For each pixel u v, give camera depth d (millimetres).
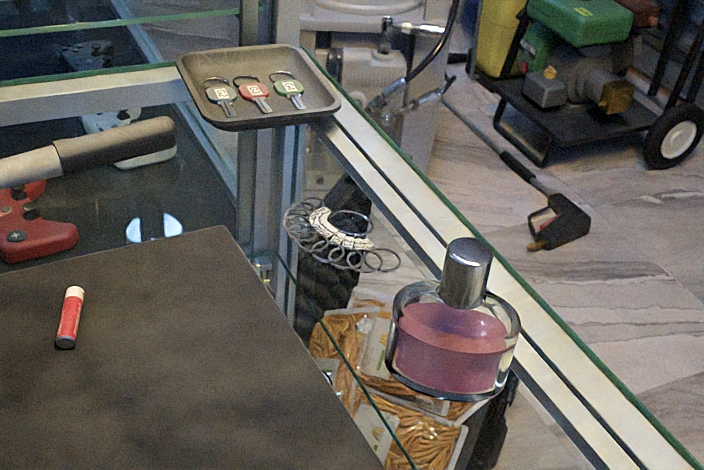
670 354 1954
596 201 2438
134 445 434
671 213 2424
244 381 476
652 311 2070
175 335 499
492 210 2352
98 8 1533
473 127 2677
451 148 2599
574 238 2260
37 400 452
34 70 1327
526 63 2601
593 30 2345
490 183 2461
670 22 2999
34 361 473
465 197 2391
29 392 455
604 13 2356
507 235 2265
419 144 2312
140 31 1442
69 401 453
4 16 1470
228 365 484
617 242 2286
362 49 2082
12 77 1303
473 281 452
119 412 450
